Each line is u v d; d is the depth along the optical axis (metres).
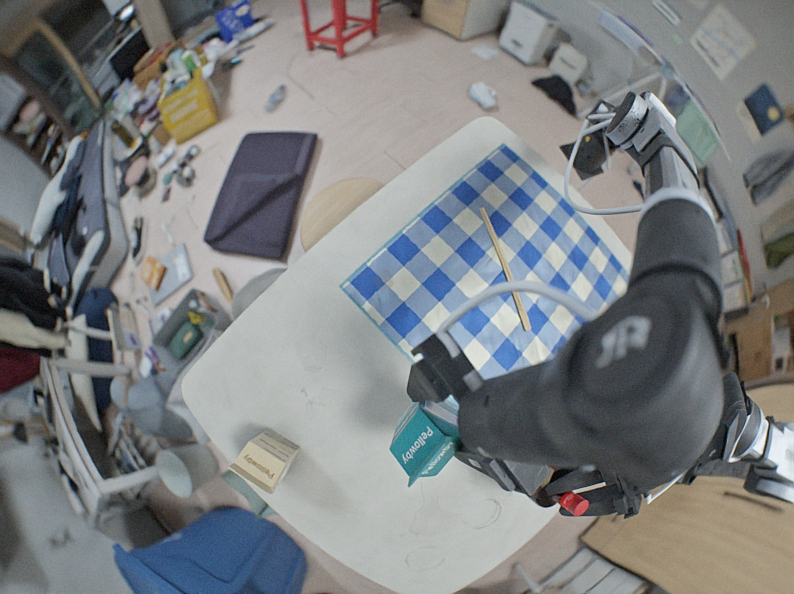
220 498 0.859
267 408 0.350
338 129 1.321
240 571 0.421
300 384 0.362
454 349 0.176
